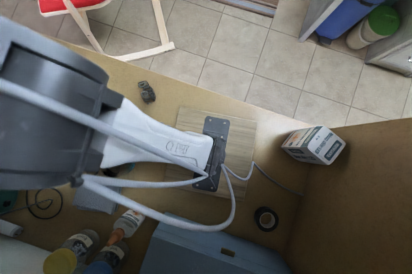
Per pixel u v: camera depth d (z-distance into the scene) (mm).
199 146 269
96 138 146
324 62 1344
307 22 1275
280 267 386
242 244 431
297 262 407
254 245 448
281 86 1334
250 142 466
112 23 1361
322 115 1322
